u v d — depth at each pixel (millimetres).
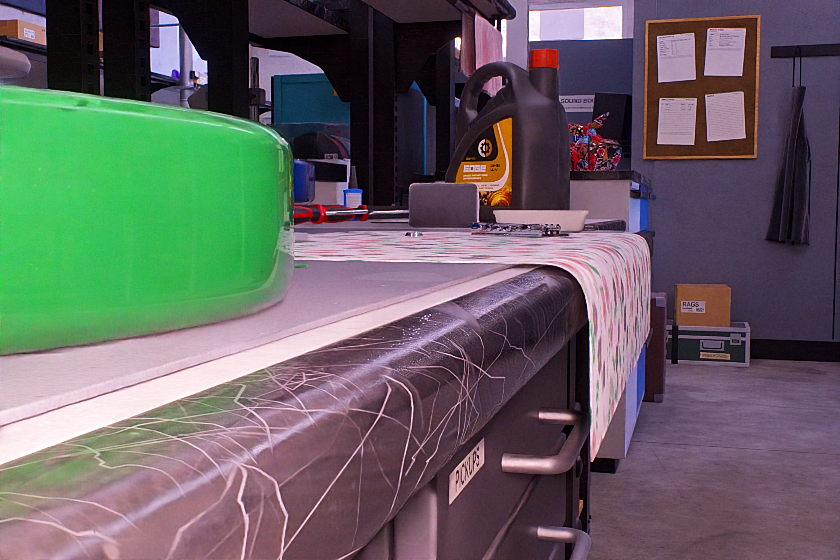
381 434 159
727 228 5258
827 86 5074
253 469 116
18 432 114
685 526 2481
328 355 176
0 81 6312
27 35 5952
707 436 3463
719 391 4317
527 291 327
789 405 4012
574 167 3028
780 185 5117
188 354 161
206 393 139
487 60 2151
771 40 5133
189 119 185
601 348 453
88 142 162
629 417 3120
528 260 435
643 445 3330
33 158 155
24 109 154
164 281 179
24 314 155
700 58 5225
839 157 5078
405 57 2460
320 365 166
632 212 3046
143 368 147
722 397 4180
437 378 194
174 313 182
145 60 1359
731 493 2770
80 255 162
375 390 162
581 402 2258
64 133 159
